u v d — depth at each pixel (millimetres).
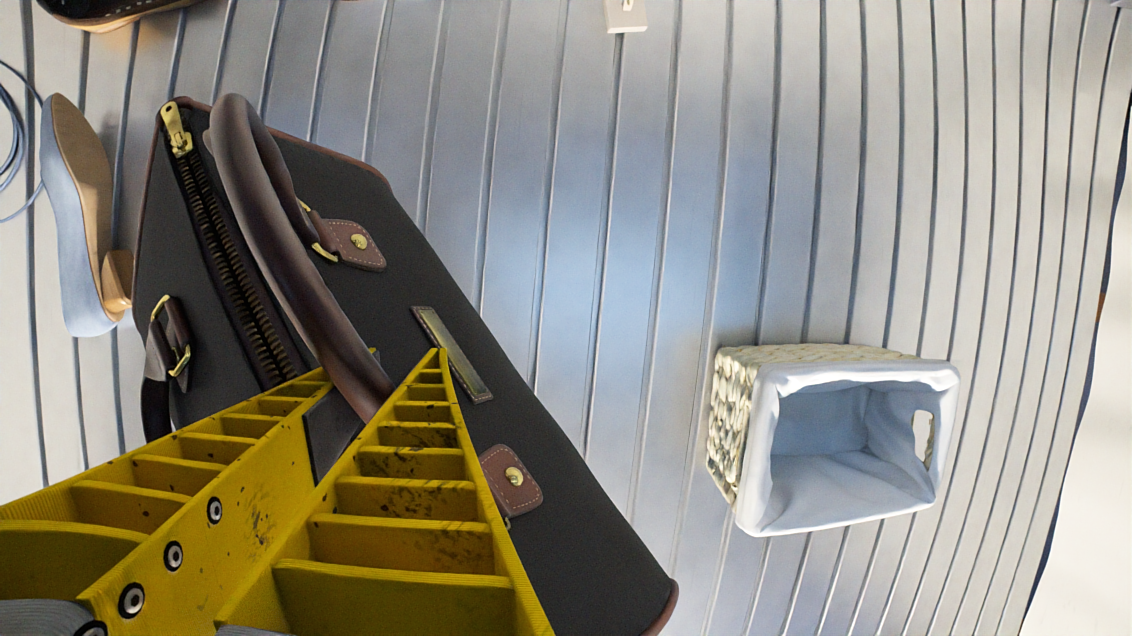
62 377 516
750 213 605
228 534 73
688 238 598
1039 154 659
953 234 647
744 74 586
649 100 576
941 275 651
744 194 601
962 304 661
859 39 599
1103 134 674
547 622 50
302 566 56
